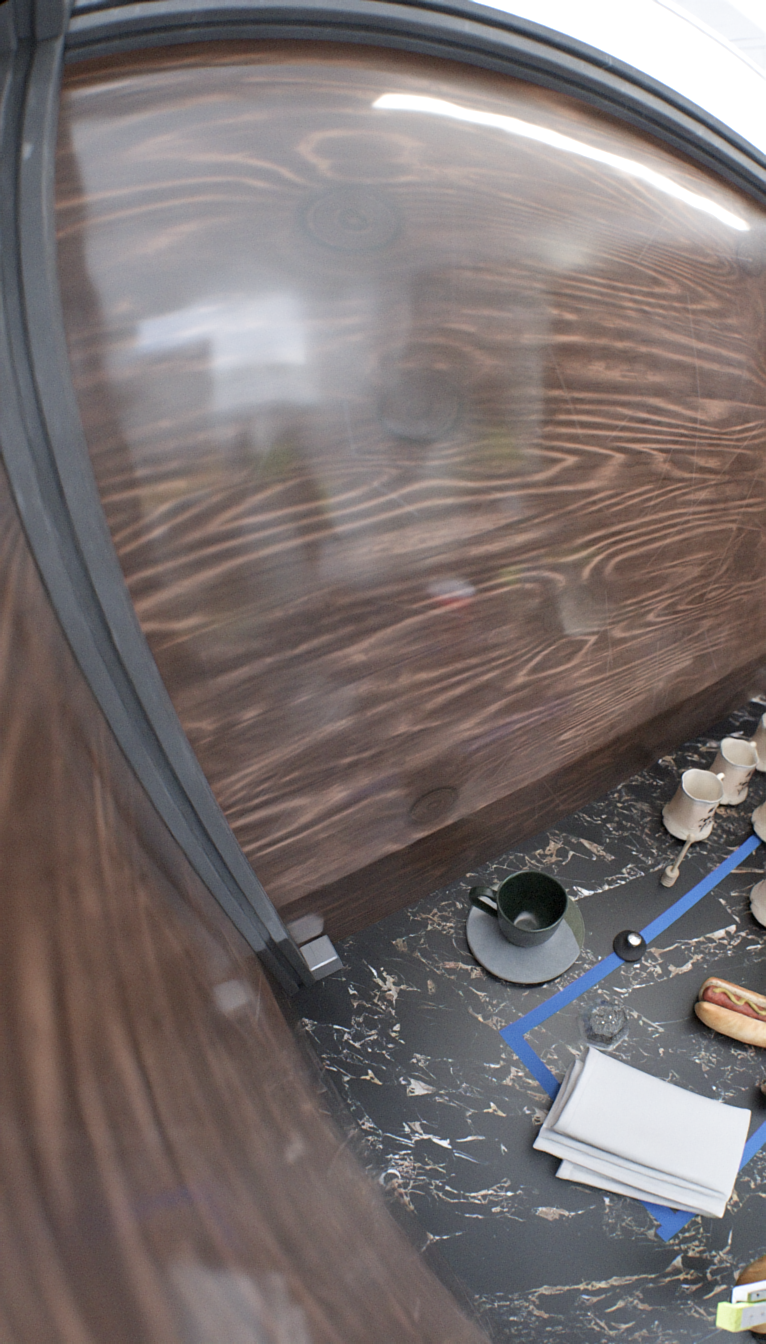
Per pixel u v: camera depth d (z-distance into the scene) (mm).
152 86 70
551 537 437
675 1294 292
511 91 151
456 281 251
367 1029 546
